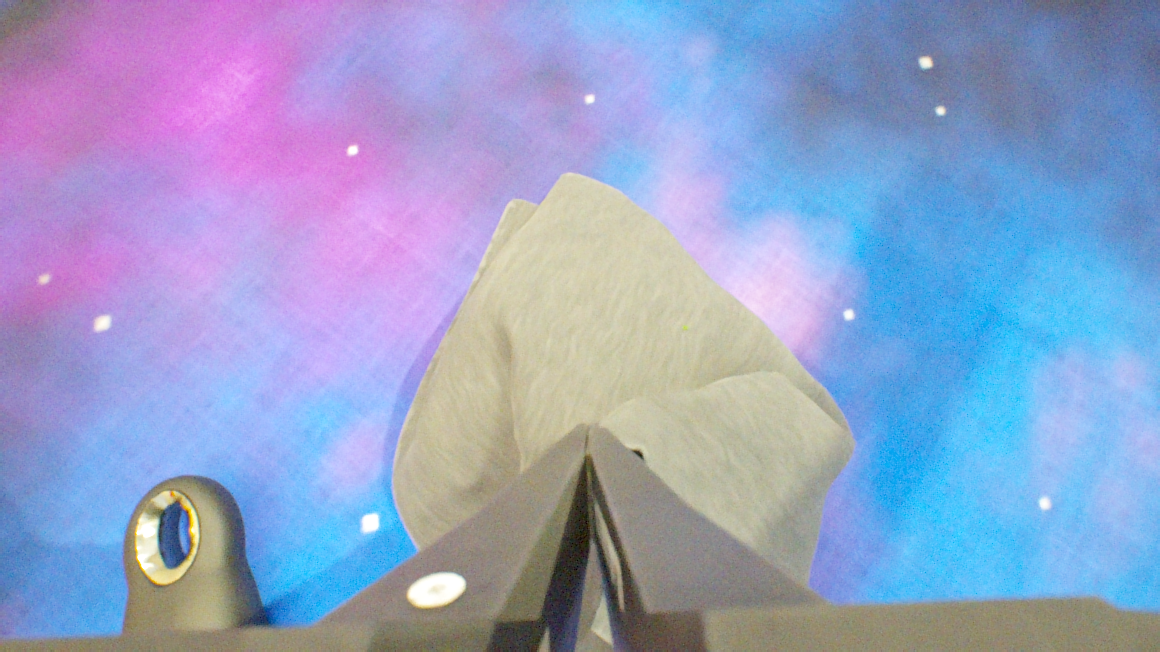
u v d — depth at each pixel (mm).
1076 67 218
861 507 174
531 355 128
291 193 195
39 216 190
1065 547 173
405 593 56
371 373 180
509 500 75
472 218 194
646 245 166
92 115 200
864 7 222
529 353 128
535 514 71
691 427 121
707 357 149
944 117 211
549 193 184
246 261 188
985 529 173
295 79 206
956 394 184
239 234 190
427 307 186
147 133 199
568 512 81
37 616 160
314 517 168
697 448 123
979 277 195
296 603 162
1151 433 183
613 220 174
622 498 74
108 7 211
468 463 145
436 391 144
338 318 184
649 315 142
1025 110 212
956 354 187
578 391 128
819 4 222
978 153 207
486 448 140
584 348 131
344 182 196
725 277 192
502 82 209
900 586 169
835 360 186
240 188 195
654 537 64
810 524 154
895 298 192
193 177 195
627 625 65
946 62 217
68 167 195
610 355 133
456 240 192
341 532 168
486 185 198
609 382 131
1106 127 212
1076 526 175
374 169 198
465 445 142
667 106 208
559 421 127
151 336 181
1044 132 210
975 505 175
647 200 198
